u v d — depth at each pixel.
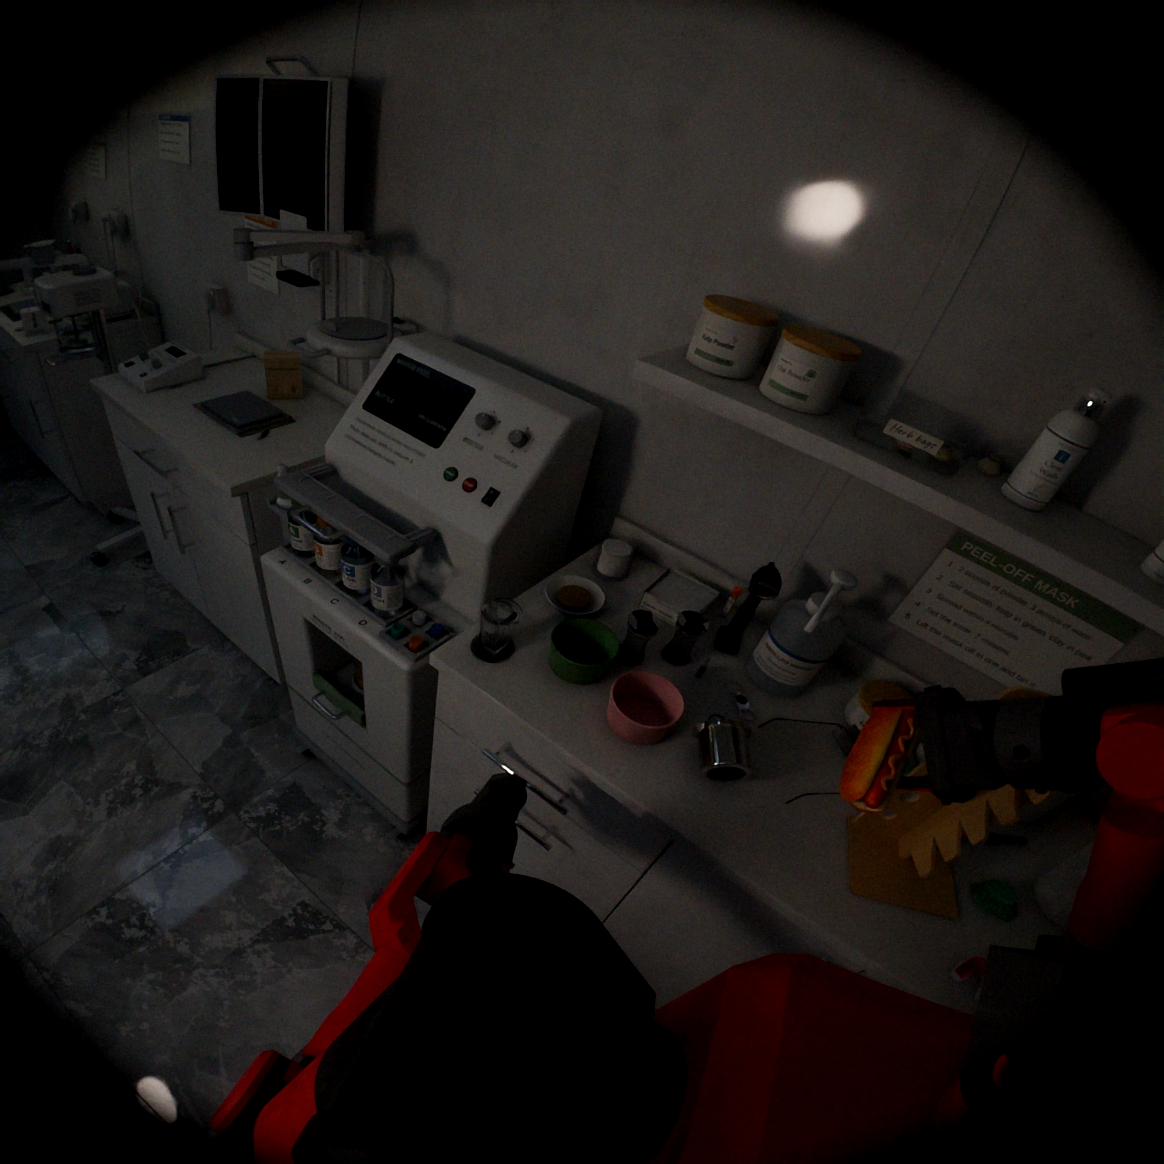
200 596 1.816
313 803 1.600
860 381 0.857
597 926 0.283
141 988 1.166
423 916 1.434
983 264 0.691
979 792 0.693
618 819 0.897
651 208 0.901
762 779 0.875
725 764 0.807
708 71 0.746
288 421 1.475
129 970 1.188
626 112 0.840
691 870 0.851
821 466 0.956
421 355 1.102
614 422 1.146
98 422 2.072
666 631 1.084
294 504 1.112
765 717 0.969
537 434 1.002
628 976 0.282
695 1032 0.264
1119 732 0.394
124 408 1.408
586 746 0.864
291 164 1.205
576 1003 0.240
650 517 1.207
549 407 1.004
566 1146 0.193
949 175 0.659
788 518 1.035
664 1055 0.247
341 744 1.455
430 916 0.293
